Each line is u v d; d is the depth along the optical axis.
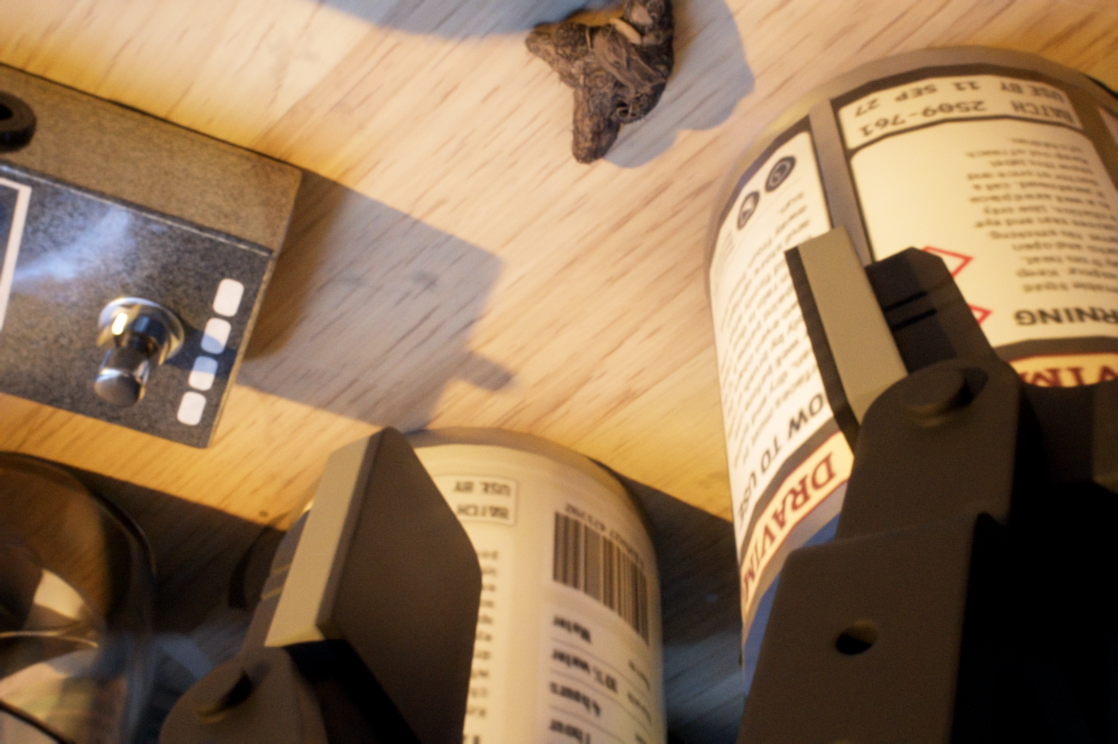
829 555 0.088
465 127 0.309
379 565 0.138
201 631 0.412
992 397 0.104
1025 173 0.261
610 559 0.351
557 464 0.363
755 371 0.266
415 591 0.143
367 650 0.128
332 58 0.299
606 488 0.369
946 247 0.247
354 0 0.291
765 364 0.262
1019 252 0.242
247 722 0.114
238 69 0.301
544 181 0.318
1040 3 0.292
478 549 0.332
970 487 0.096
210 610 0.406
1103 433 0.103
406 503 0.151
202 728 0.116
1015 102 0.282
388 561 0.140
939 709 0.073
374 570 0.136
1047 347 0.222
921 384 0.107
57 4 0.292
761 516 0.242
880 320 0.123
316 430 0.364
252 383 0.354
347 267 0.332
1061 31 0.296
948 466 0.099
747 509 0.252
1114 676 0.106
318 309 0.340
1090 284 0.235
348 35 0.296
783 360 0.256
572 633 0.323
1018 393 0.103
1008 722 0.087
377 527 0.141
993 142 0.270
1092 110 0.290
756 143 0.309
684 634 0.414
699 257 0.331
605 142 0.300
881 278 0.139
